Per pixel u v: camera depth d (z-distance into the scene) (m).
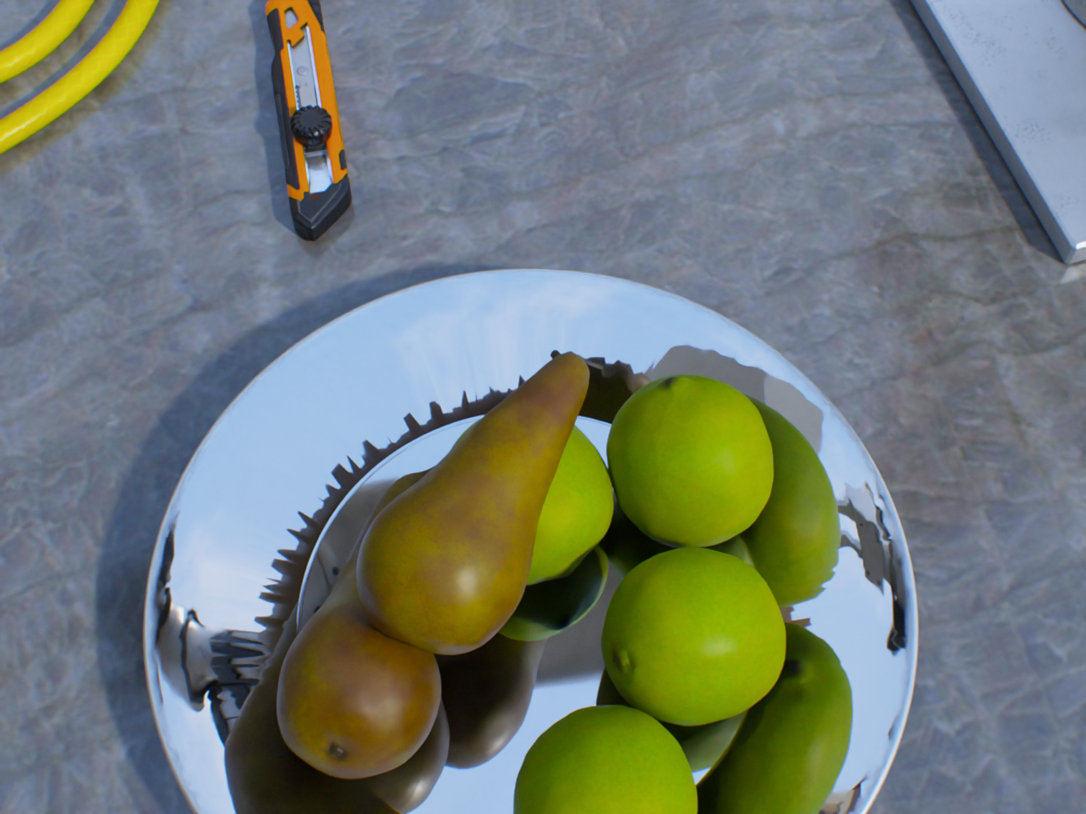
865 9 0.835
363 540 0.598
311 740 0.600
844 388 0.729
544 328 0.720
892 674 0.636
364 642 0.603
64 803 0.636
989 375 0.733
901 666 0.636
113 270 0.755
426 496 0.589
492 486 0.592
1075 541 0.694
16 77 0.809
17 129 0.779
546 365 0.632
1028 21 0.812
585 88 0.809
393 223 0.769
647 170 0.785
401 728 0.600
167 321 0.742
